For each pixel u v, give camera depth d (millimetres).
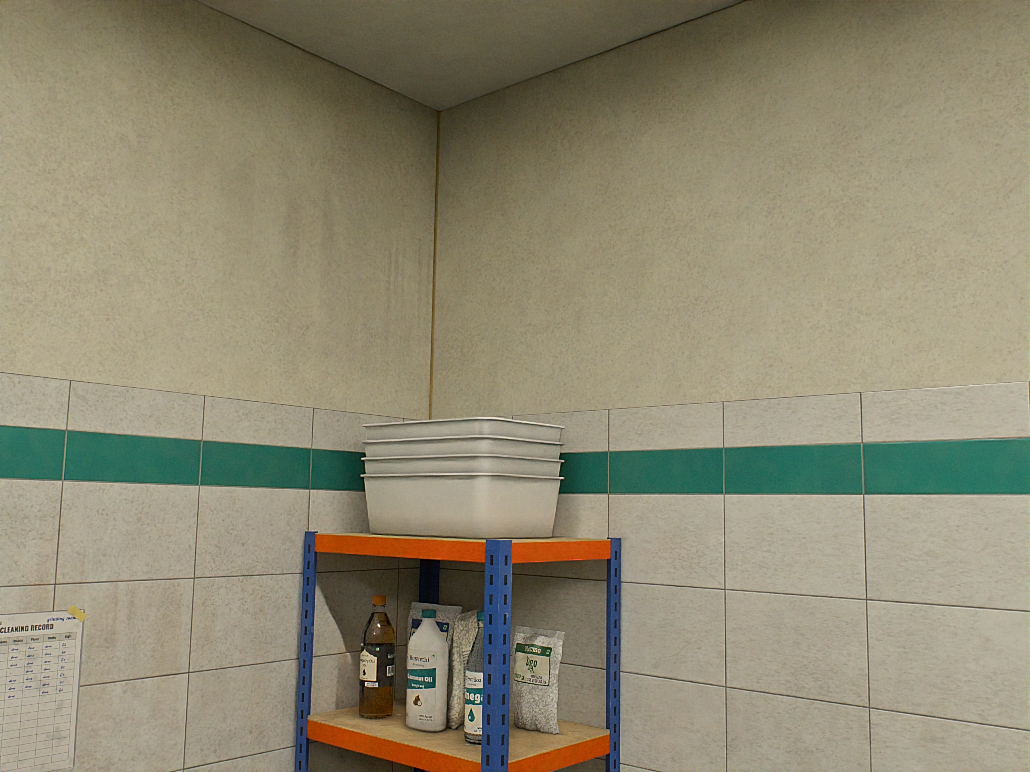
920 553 1763
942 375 1776
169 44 2118
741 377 2046
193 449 2089
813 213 1979
